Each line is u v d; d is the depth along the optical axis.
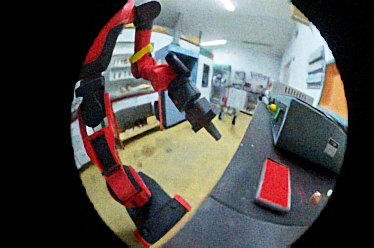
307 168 0.127
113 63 0.706
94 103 0.119
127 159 0.935
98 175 0.434
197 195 0.802
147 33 0.209
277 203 0.073
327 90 0.203
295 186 0.097
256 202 0.089
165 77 0.222
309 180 0.094
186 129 1.972
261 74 3.018
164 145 1.413
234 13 1.066
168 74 0.221
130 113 1.451
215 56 4.004
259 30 1.440
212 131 0.269
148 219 0.351
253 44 2.428
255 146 0.214
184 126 2.075
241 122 2.716
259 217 0.069
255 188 0.113
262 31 1.426
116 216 0.234
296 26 0.484
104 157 0.172
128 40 0.717
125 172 0.242
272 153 0.191
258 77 3.271
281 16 0.547
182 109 0.261
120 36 0.572
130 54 0.960
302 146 0.145
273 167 0.135
